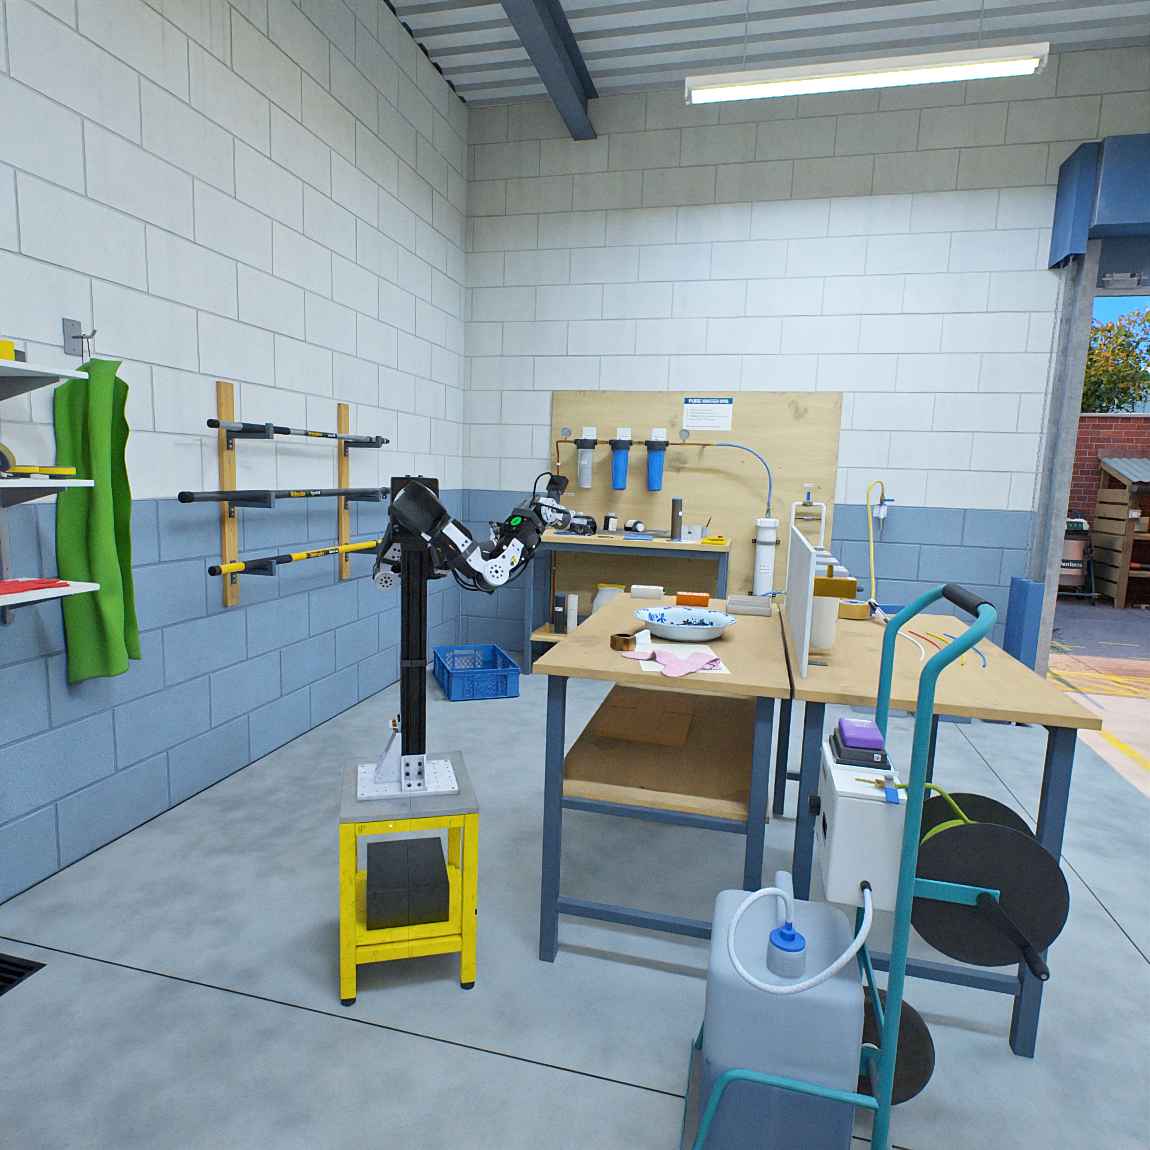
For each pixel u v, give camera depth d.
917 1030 1.478
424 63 4.276
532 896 2.250
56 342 2.173
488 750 3.412
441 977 1.878
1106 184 3.786
